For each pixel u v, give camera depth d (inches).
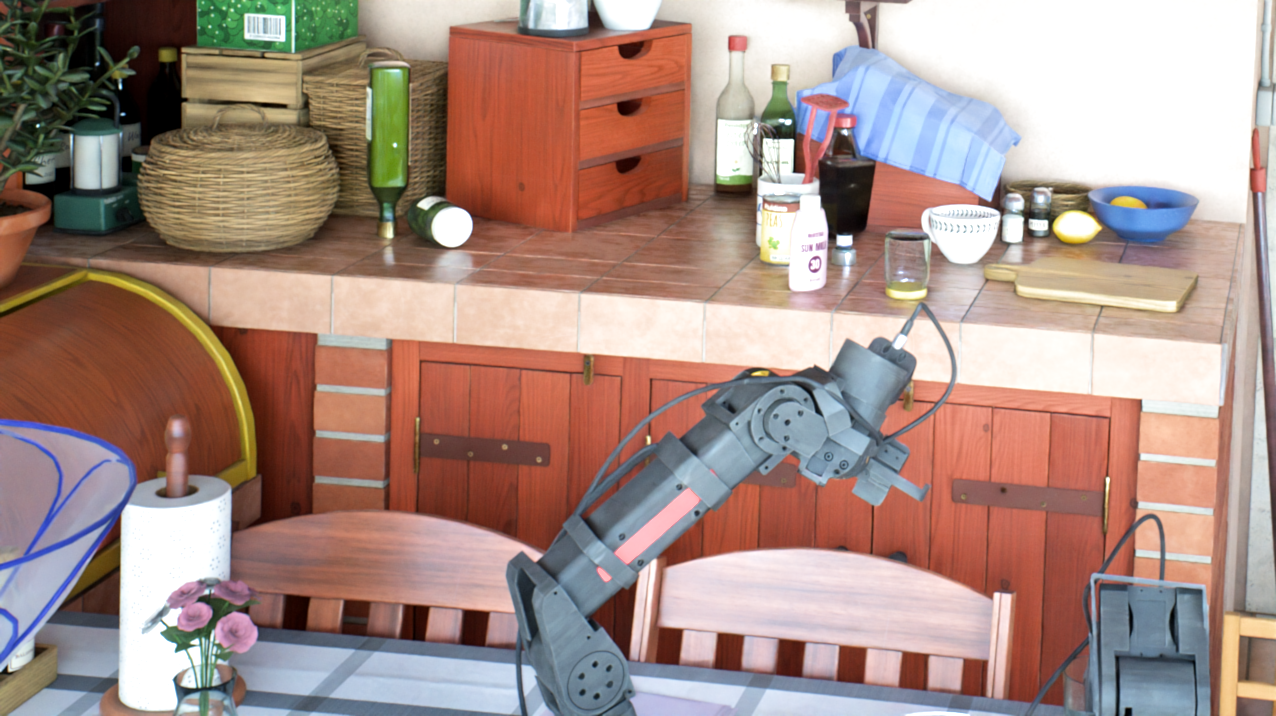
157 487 99.84
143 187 143.40
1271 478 169.92
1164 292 138.72
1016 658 136.10
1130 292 138.38
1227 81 162.33
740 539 138.10
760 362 134.75
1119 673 69.71
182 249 143.87
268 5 157.37
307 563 110.76
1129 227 154.25
